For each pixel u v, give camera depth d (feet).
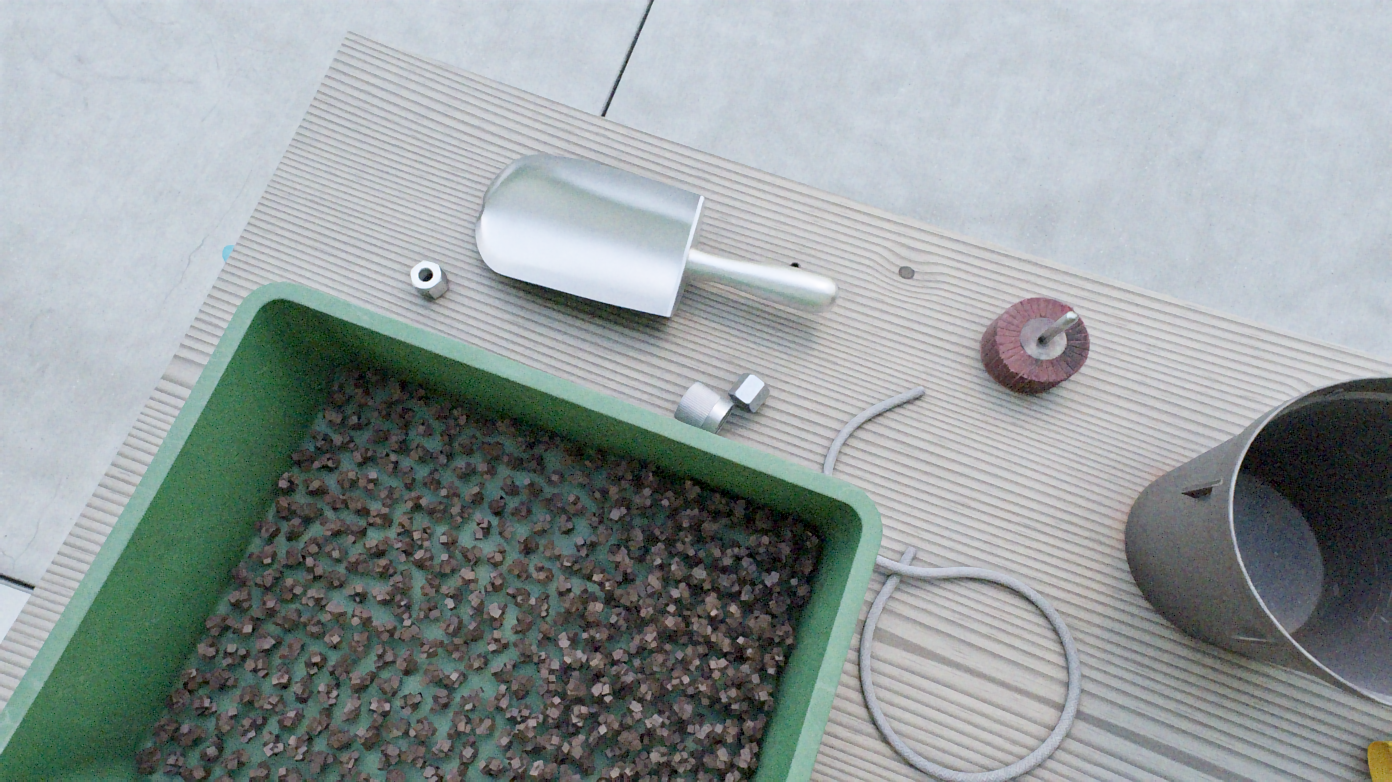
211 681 1.420
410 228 1.668
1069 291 1.604
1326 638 1.379
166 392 1.596
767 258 1.636
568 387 1.275
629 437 1.350
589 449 1.530
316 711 1.439
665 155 1.695
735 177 1.680
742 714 1.394
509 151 1.704
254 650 1.466
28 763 1.223
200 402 1.282
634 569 1.483
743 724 1.368
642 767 1.367
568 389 1.274
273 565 1.500
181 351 1.615
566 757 1.377
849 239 1.641
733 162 1.688
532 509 1.513
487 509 1.515
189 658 1.454
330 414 1.525
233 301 1.637
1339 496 1.408
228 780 1.386
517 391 1.338
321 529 1.513
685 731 1.416
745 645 1.387
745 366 1.583
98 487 1.555
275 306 1.339
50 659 1.198
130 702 1.365
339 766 1.418
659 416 1.261
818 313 1.524
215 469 1.352
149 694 1.399
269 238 1.668
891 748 1.416
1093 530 1.496
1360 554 1.404
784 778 1.150
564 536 1.500
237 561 1.486
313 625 1.450
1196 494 1.223
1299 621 1.445
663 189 1.554
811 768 1.138
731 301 1.616
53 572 1.520
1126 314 1.591
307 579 1.460
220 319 1.629
